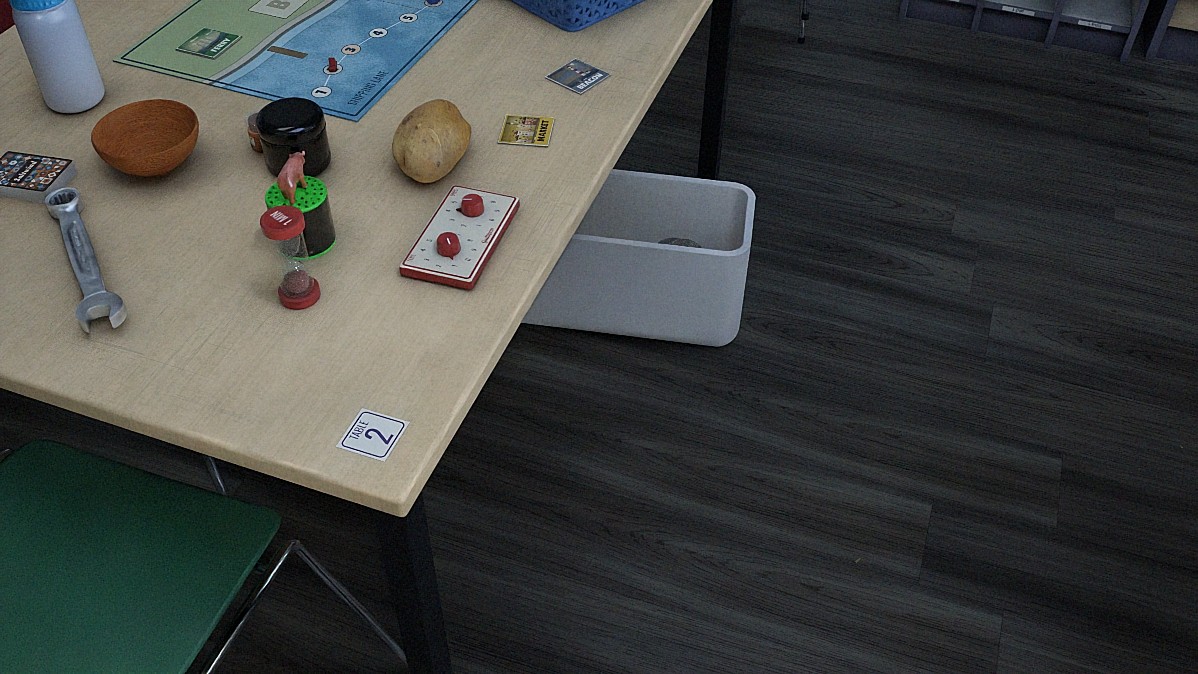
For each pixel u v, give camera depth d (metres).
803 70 2.887
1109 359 2.148
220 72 1.445
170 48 1.487
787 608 1.744
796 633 1.713
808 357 2.140
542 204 1.259
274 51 1.484
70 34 1.308
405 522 1.122
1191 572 1.800
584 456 1.957
